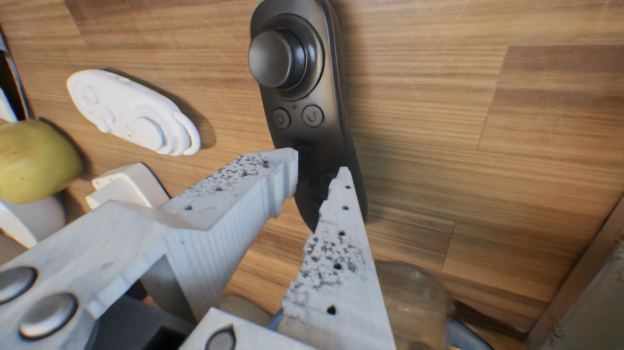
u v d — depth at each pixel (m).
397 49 0.109
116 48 0.177
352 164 0.117
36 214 0.330
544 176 0.111
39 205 0.333
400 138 0.128
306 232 0.197
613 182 0.102
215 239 0.066
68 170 0.271
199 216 0.066
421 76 0.110
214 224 0.064
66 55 0.203
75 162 0.277
